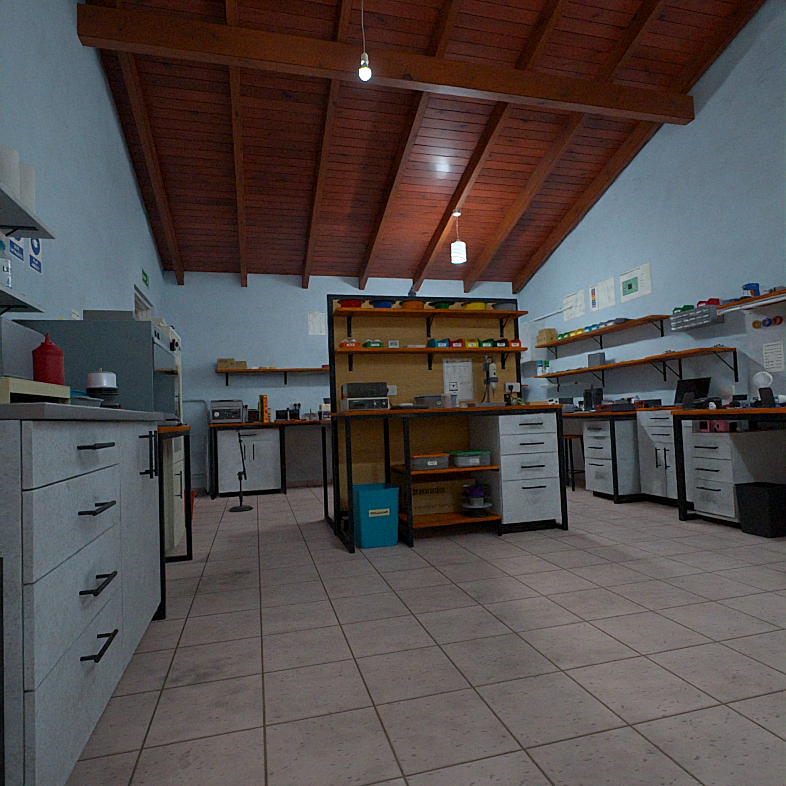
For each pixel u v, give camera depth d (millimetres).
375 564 2846
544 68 4146
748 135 3865
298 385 6389
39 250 2481
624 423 4493
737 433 3330
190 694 1550
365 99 4223
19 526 936
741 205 3935
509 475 3397
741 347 3967
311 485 6366
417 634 1913
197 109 4131
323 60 3523
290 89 4061
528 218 5926
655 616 1993
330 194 5196
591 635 1848
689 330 4435
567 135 4653
